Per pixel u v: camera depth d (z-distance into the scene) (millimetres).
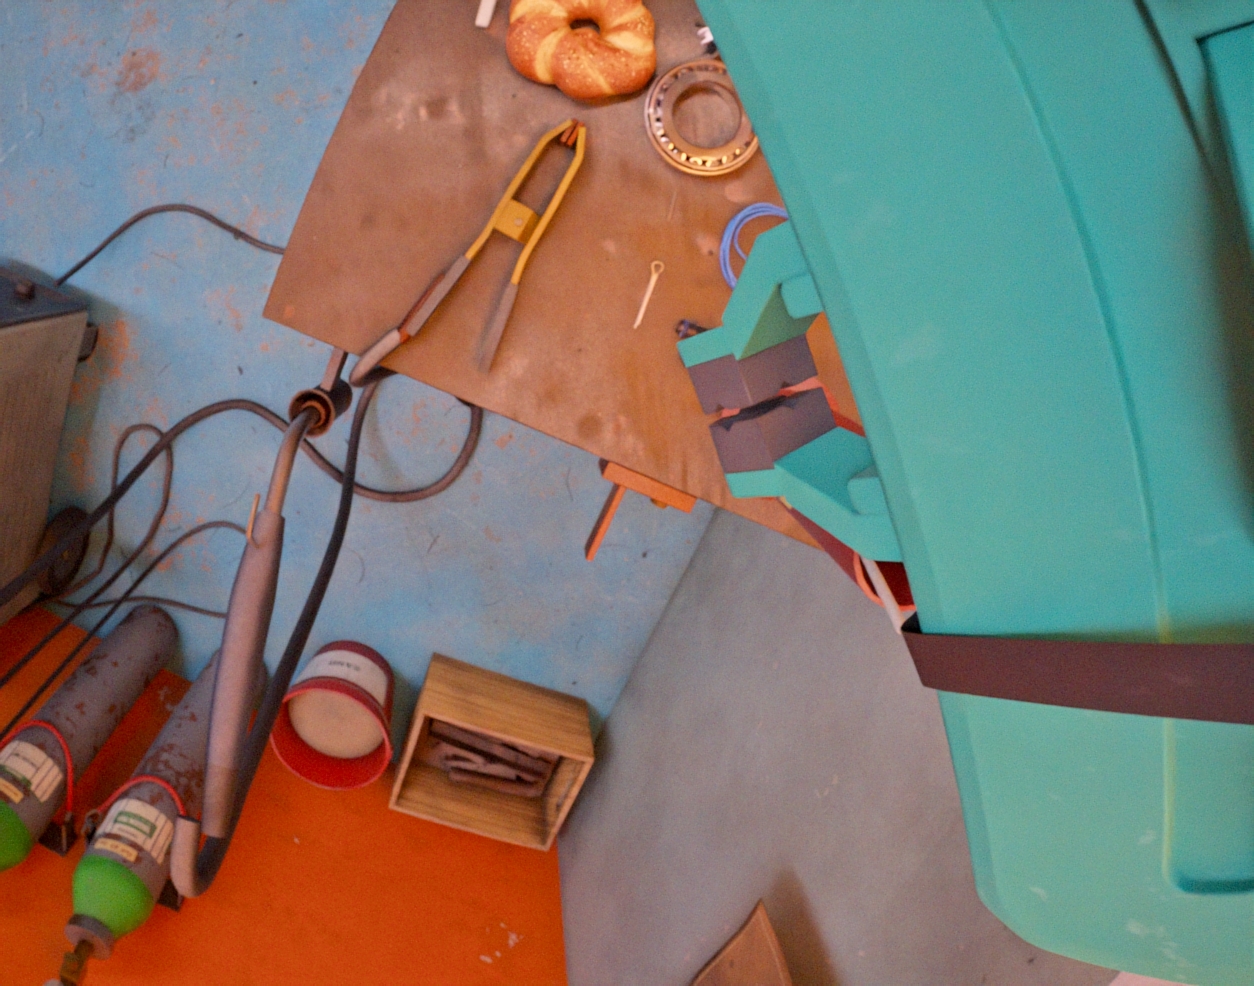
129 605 1439
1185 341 56
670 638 1489
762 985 618
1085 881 85
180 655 1490
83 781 1084
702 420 587
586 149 513
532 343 553
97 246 1202
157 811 974
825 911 715
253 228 1247
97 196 1171
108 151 1147
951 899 565
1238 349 51
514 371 557
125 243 1212
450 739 1502
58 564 1251
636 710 1505
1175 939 71
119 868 831
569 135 492
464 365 551
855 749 802
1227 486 57
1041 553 77
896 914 618
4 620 1122
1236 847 64
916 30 63
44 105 1083
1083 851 84
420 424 1406
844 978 634
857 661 871
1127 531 66
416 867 1360
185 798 1051
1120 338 62
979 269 70
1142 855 75
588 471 1474
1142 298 58
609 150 515
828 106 76
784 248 102
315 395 596
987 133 62
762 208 532
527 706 1511
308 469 1403
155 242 1223
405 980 1084
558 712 1538
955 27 59
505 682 1563
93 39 1061
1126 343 61
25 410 1007
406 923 1211
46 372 1034
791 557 1142
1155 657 61
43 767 903
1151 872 74
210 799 422
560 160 513
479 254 527
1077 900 87
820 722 891
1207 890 67
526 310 544
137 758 1219
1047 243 62
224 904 1039
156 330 1276
